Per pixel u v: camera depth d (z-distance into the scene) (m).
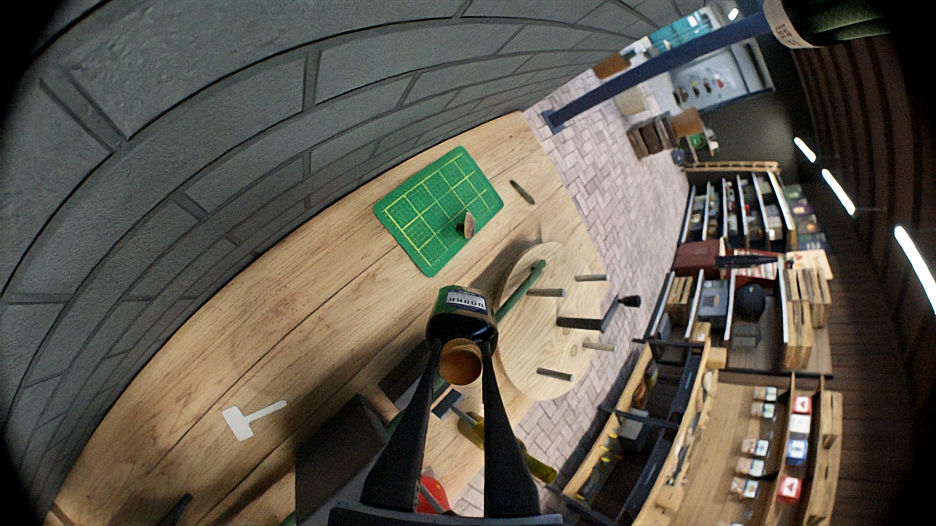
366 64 0.148
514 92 0.485
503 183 0.647
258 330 0.364
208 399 0.303
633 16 0.268
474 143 0.607
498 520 0.098
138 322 0.164
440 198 0.550
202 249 0.198
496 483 0.109
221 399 0.316
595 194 2.291
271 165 0.185
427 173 0.536
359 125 0.239
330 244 0.436
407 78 0.204
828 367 1.070
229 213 0.192
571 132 2.178
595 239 2.237
